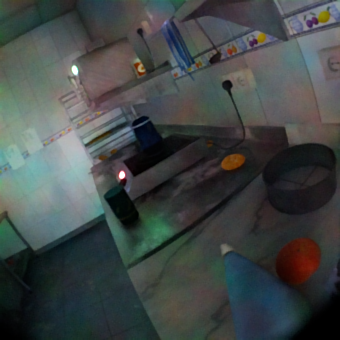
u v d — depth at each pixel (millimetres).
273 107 723
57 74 2473
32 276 1985
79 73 1246
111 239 2248
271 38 570
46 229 2519
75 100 2580
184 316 303
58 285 1714
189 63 926
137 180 860
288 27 489
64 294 1556
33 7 1819
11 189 2338
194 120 1337
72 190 2630
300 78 551
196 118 1301
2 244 2277
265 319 170
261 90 737
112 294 1419
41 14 2073
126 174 968
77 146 2626
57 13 2285
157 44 1231
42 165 2481
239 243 424
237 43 715
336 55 369
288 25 485
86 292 1521
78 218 2671
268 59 630
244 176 667
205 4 374
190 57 930
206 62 941
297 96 596
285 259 253
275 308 177
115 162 1230
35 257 2429
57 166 2550
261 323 167
